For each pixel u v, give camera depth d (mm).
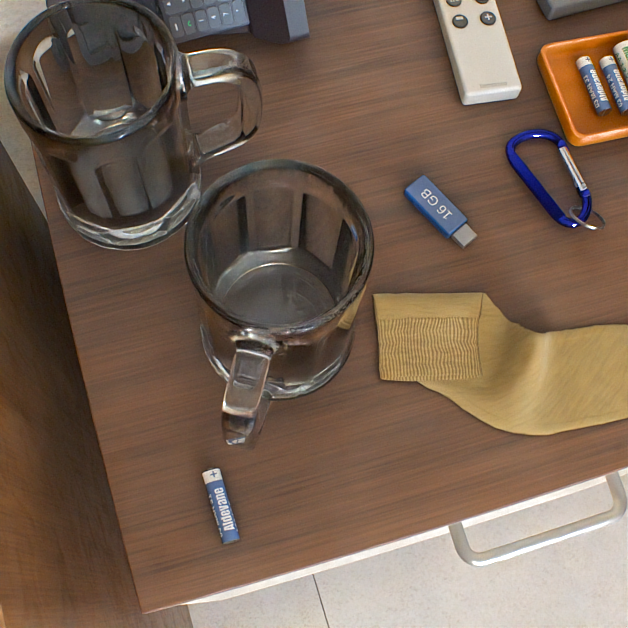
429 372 557
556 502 1319
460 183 601
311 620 1256
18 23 616
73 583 564
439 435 551
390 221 590
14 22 613
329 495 537
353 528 532
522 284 582
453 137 610
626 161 612
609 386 562
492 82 607
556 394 558
